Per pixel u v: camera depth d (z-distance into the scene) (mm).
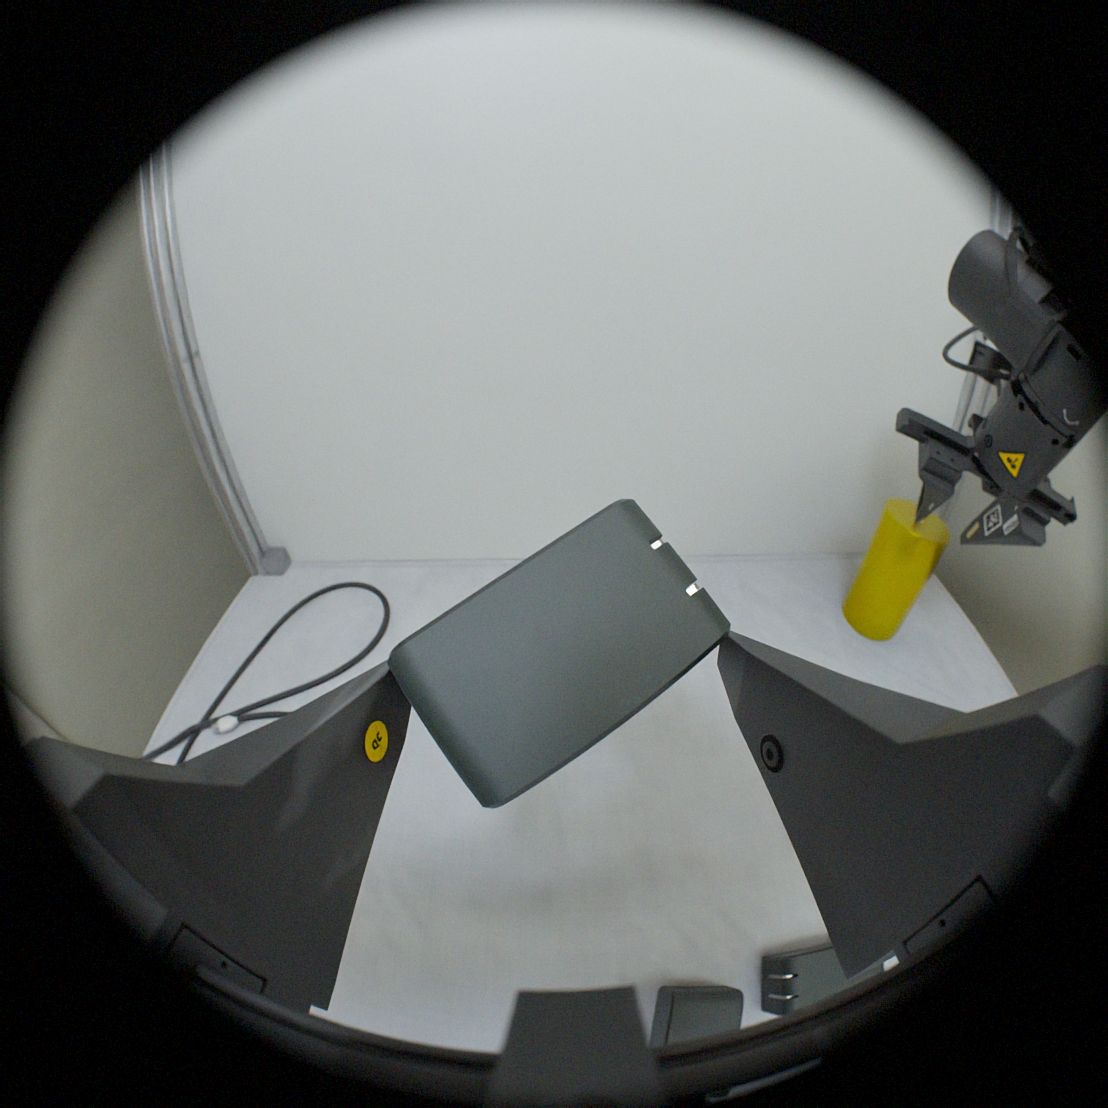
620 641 79
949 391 298
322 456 377
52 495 286
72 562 330
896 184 180
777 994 108
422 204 236
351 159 201
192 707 283
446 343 314
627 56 150
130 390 421
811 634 347
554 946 166
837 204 210
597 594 82
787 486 390
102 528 395
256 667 331
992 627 366
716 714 293
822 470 376
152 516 515
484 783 69
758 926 161
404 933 167
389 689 81
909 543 268
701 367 322
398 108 176
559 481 397
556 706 74
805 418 343
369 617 389
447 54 146
